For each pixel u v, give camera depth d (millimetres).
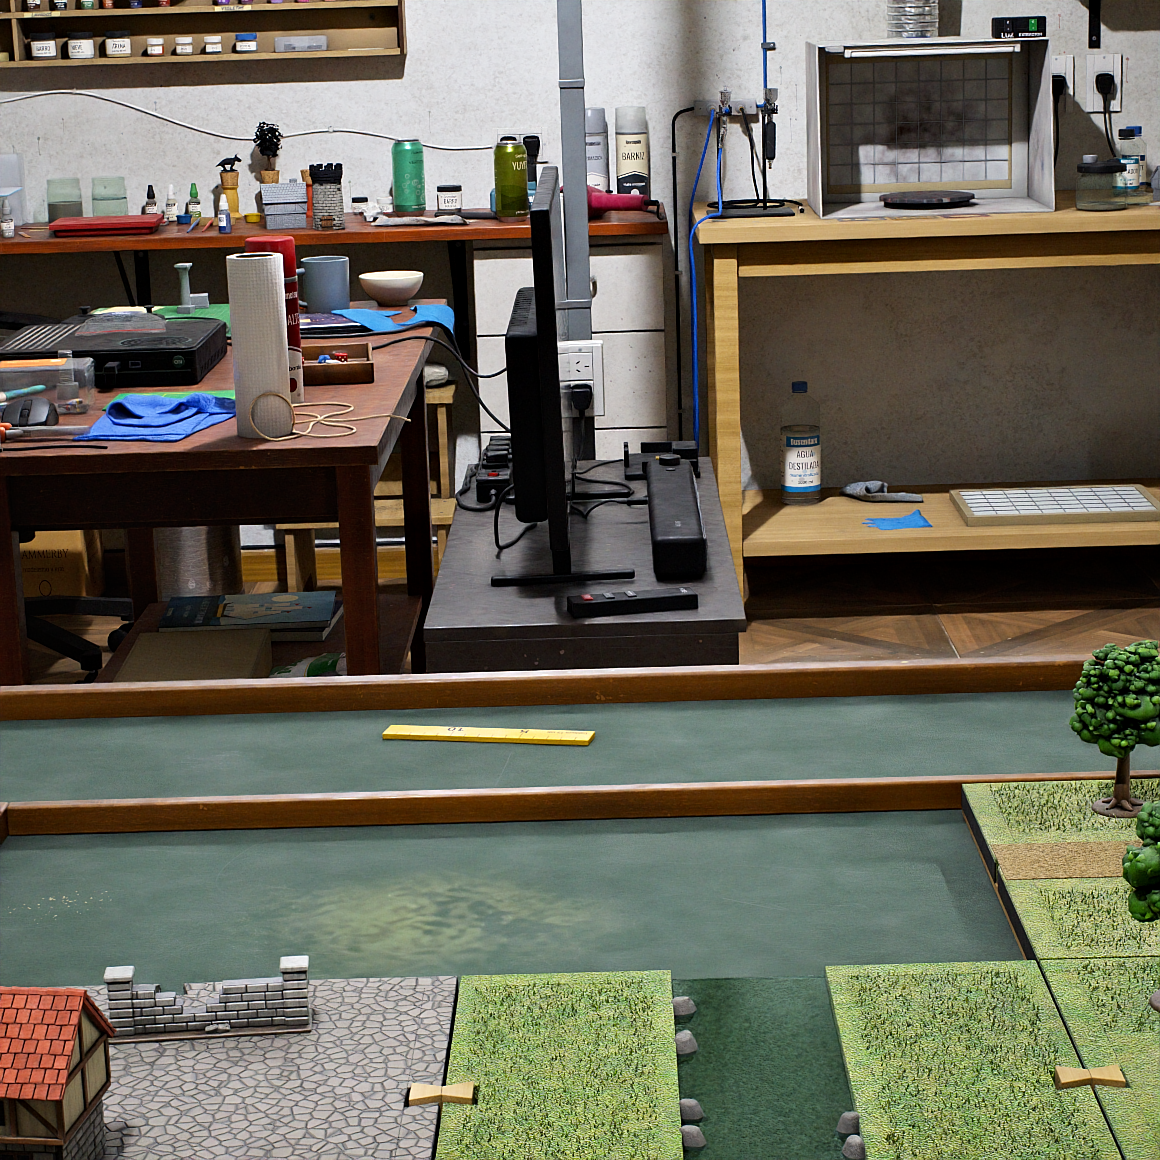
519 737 1828
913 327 5596
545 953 1435
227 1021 1289
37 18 5462
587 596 3261
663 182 5531
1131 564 5613
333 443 3137
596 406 4329
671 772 1750
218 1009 1287
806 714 1875
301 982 1286
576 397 4302
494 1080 1224
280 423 3194
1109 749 1549
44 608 5008
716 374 5049
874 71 5281
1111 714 1542
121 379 3628
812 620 5227
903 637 5072
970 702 1891
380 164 5529
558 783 1735
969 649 4968
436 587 3430
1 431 3209
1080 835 1537
